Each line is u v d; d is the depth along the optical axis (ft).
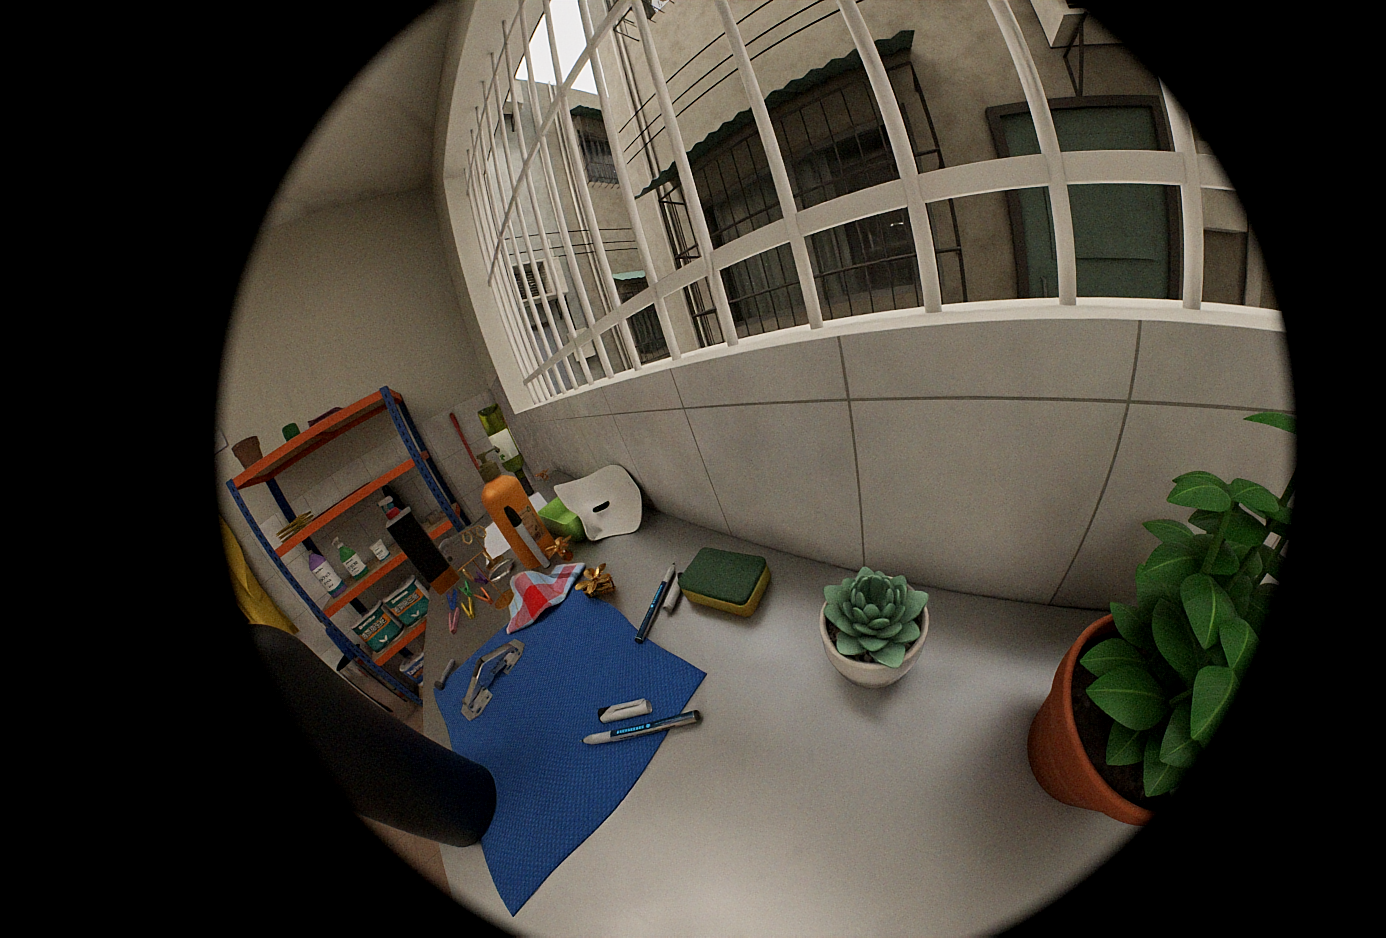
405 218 2.468
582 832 0.324
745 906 0.195
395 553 2.540
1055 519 0.508
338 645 1.496
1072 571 0.513
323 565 1.553
